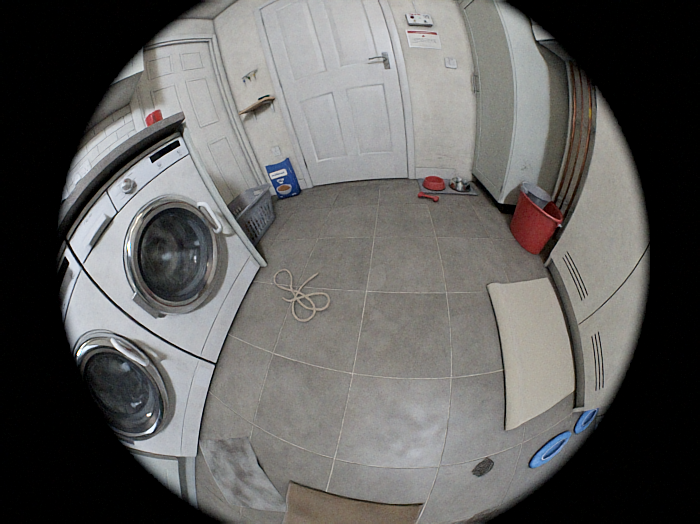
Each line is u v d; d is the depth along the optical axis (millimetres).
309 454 289
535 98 242
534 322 400
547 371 247
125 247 190
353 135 1140
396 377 454
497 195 806
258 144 1246
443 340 499
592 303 166
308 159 1348
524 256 613
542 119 306
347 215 1098
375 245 867
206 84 538
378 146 1182
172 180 355
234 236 717
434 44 426
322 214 1168
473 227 822
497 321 466
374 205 1123
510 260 626
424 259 749
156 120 184
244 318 702
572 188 369
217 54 388
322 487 183
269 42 470
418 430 313
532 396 222
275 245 1037
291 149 1281
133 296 212
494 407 276
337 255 870
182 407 260
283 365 533
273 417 388
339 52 612
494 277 598
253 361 550
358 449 298
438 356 467
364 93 866
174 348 346
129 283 211
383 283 709
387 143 1151
